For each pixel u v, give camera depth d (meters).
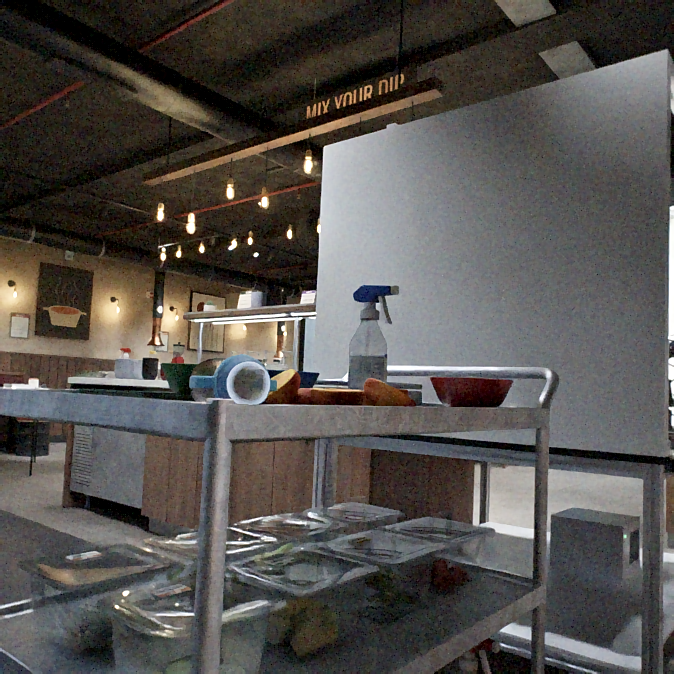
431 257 1.910
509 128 1.782
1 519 3.735
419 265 1.935
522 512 4.723
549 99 1.714
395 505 2.713
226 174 6.054
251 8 3.390
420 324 1.915
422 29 3.516
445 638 0.863
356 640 0.879
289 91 4.314
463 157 1.869
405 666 0.773
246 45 3.758
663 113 1.526
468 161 1.857
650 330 1.504
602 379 1.564
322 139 5.112
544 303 1.674
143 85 3.646
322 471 2.135
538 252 1.697
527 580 1.178
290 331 12.120
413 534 2.825
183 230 8.321
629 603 1.970
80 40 3.309
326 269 2.176
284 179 6.126
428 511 2.927
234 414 0.558
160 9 3.434
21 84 4.382
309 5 3.341
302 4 3.335
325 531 1.478
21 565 2.837
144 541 3.366
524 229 1.728
